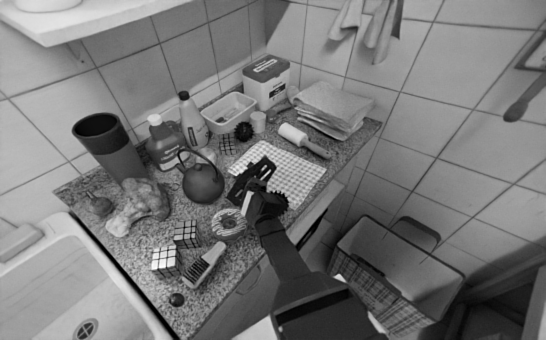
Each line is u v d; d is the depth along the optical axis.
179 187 0.846
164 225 0.753
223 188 0.763
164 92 0.886
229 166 0.896
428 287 1.270
